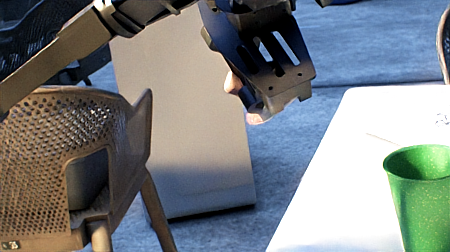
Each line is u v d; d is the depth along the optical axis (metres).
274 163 2.816
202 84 2.297
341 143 1.045
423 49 3.927
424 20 4.499
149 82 2.280
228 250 2.254
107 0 0.512
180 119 2.327
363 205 0.863
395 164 0.741
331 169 0.969
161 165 2.375
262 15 0.569
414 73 3.572
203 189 2.415
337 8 5.114
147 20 0.532
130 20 0.522
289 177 2.681
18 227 1.587
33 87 0.541
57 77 2.807
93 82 4.231
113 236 2.441
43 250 1.561
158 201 1.935
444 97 1.121
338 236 0.805
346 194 0.896
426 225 0.701
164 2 0.513
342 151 1.018
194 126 2.340
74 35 0.520
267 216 2.425
